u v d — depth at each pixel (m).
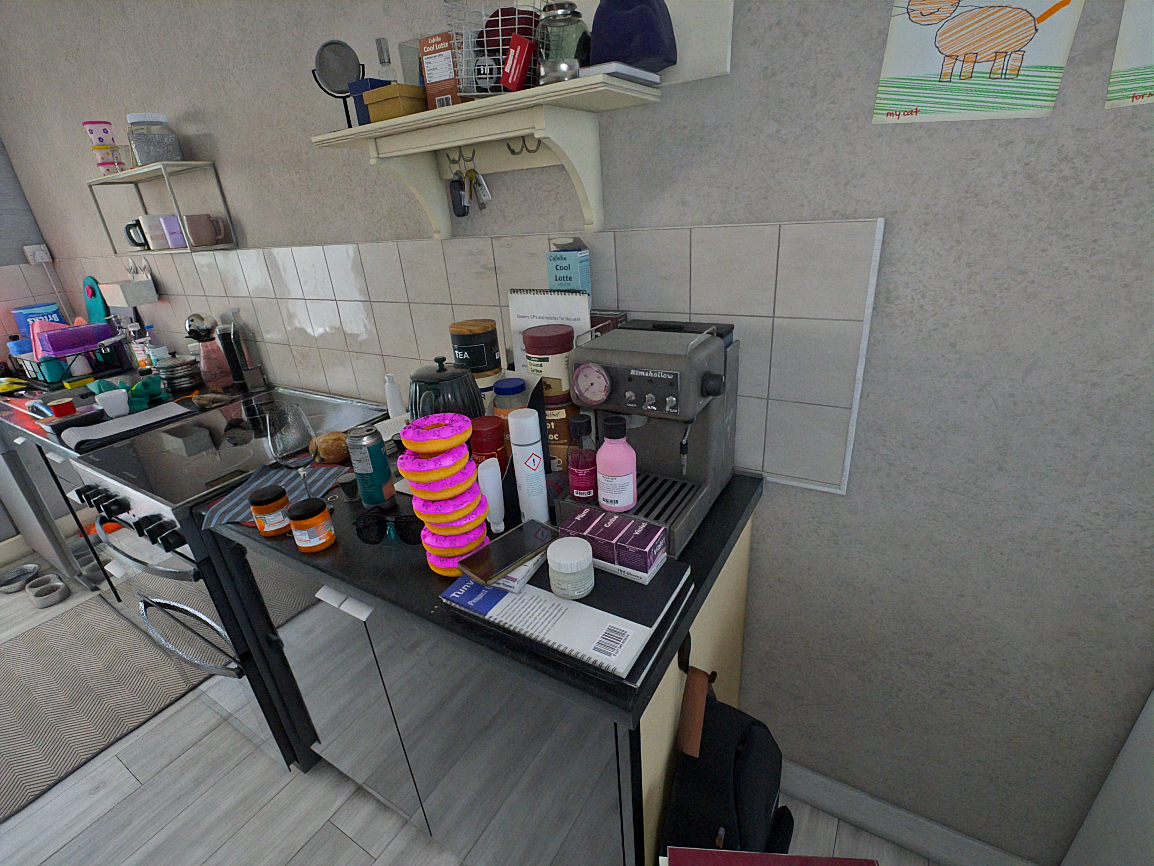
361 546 0.961
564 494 0.945
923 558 0.982
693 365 0.786
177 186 1.801
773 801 0.894
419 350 1.468
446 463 0.766
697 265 0.986
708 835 0.810
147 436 1.528
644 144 0.959
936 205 0.777
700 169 0.927
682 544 0.858
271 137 1.463
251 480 1.237
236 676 1.316
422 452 0.771
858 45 0.753
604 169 1.015
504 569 0.761
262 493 1.006
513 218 1.161
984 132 0.719
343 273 1.511
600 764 0.730
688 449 0.938
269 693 1.370
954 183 0.757
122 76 1.726
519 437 0.883
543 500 0.941
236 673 1.307
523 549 0.801
